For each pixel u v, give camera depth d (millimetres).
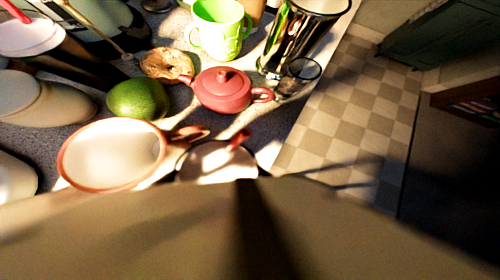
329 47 281
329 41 286
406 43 1278
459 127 1379
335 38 291
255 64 241
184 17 264
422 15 1185
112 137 122
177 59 205
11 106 119
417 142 1273
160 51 202
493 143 1362
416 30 1158
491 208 1150
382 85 1444
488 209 1144
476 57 1214
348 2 133
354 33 1615
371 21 1453
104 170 110
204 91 153
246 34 219
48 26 123
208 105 166
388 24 1423
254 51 257
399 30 1358
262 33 273
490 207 1151
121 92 136
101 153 116
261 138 206
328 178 1084
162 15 260
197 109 210
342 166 1127
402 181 1138
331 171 1104
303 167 1091
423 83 1492
